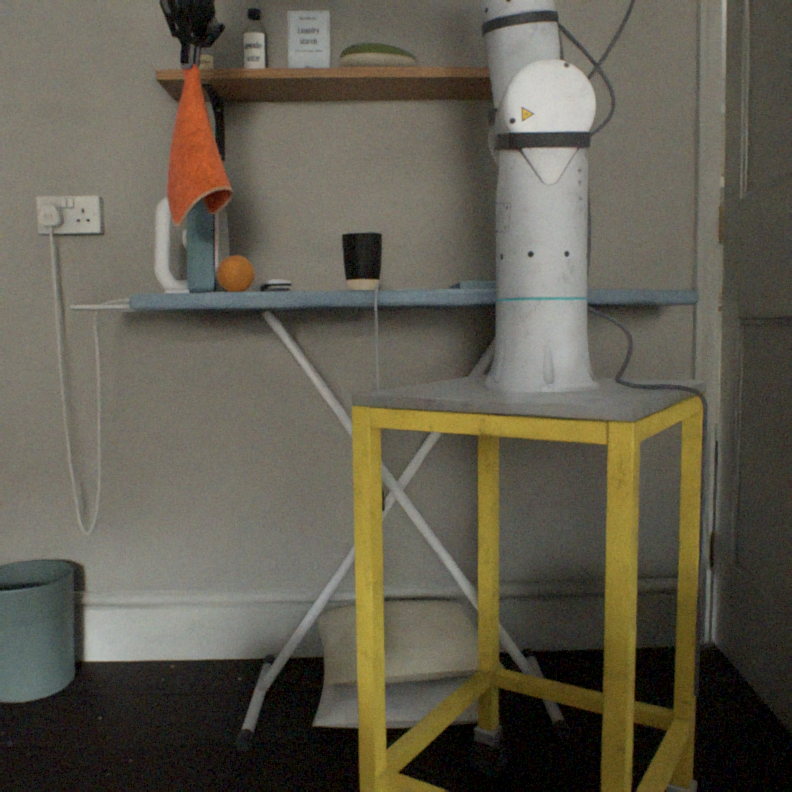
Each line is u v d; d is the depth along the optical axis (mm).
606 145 1798
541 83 954
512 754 1437
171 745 1483
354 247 1405
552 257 985
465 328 1829
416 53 1765
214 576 1869
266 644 1870
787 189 1469
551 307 991
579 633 1891
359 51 1614
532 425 865
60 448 1828
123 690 1709
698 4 1761
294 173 1783
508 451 1861
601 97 1787
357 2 1750
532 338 999
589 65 1779
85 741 1495
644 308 1838
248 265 1422
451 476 1863
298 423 1839
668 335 1846
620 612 827
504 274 1020
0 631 1622
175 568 1864
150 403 1824
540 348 996
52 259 1736
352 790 1332
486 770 1365
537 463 1866
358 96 1738
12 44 1735
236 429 1836
